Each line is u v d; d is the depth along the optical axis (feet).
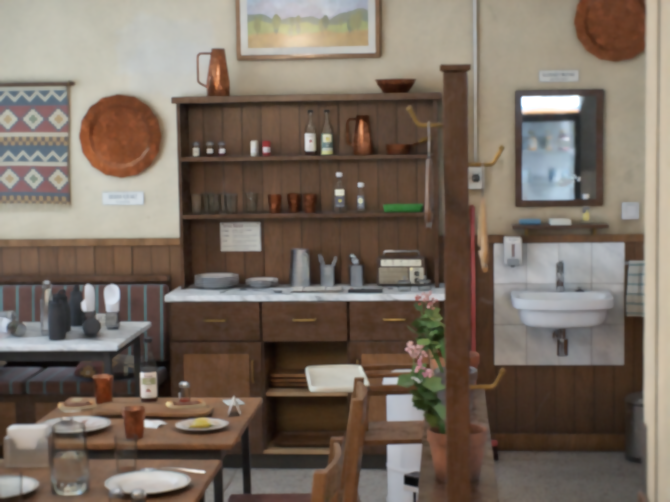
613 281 23.451
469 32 23.290
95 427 14.597
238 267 23.914
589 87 23.211
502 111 23.368
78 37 23.848
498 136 23.413
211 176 23.803
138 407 14.404
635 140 23.231
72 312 22.080
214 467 13.052
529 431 23.844
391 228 23.630
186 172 23.558
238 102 22.862
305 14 23.404
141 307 23.914
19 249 24.289
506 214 23.525
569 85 23.235
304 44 23.453
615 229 23.397
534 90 23.221
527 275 23.562
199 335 22.575
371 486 21.699
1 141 24.071
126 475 12.585
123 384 22.662
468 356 10.423
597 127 23.186
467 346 10.415
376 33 23.340
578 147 23.239
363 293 22.439
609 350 23.567
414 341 22.304
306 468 22.872
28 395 22.910
